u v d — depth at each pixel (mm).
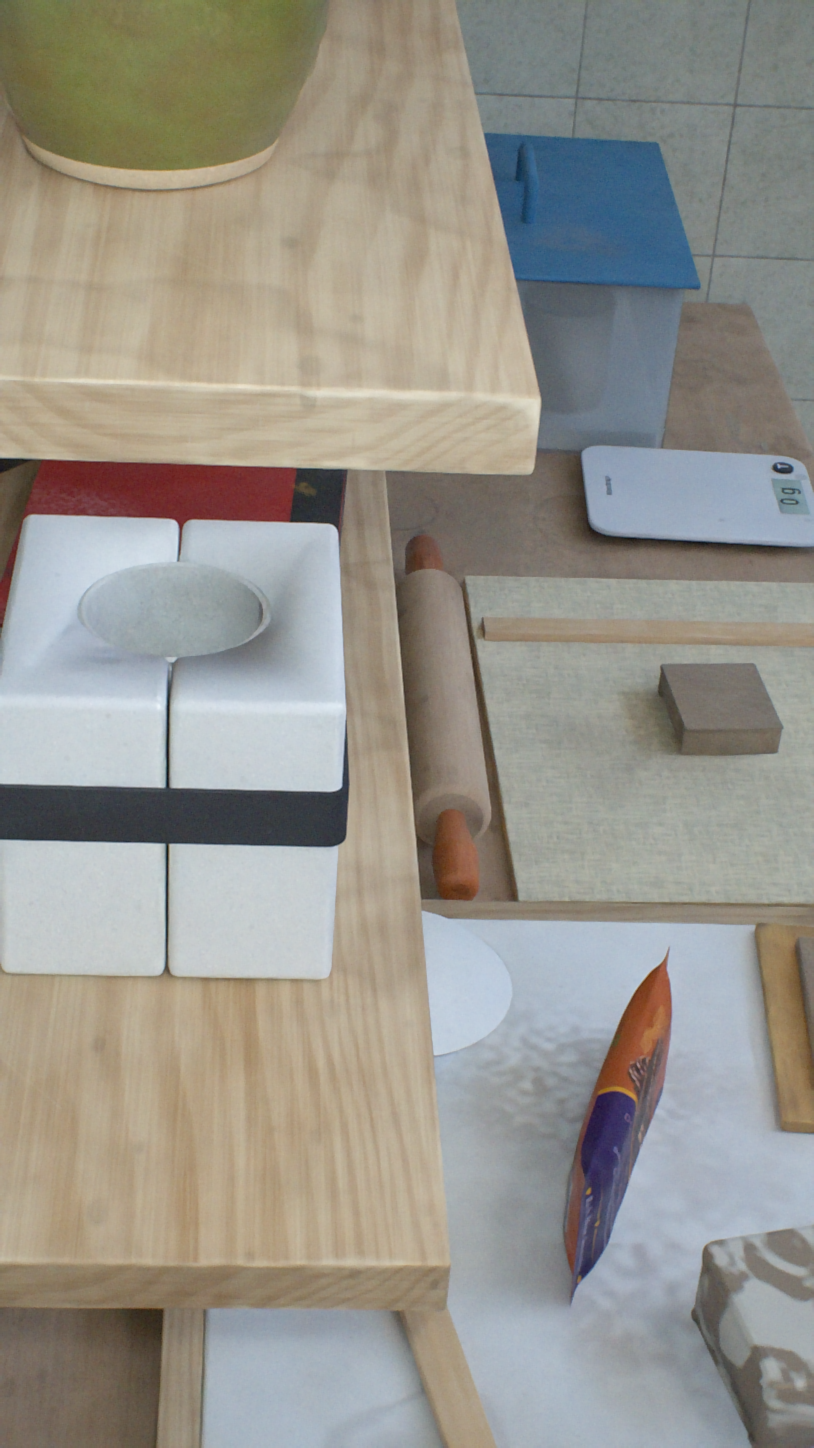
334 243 627
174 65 616
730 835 1483
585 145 2111
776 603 1736
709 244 2230
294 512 1087
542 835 1470
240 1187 743
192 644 859
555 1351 1087
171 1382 1061
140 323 576
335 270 612
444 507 1858
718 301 2264
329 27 790
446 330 583
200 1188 742
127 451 557
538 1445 1041
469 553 1797
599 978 1319
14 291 588
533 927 1354
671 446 1975
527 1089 1237
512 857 1449
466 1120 1214
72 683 766
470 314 593
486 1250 1138
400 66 759
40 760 770
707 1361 1087
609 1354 1087
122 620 844
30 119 643
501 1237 1146
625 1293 1120
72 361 555
